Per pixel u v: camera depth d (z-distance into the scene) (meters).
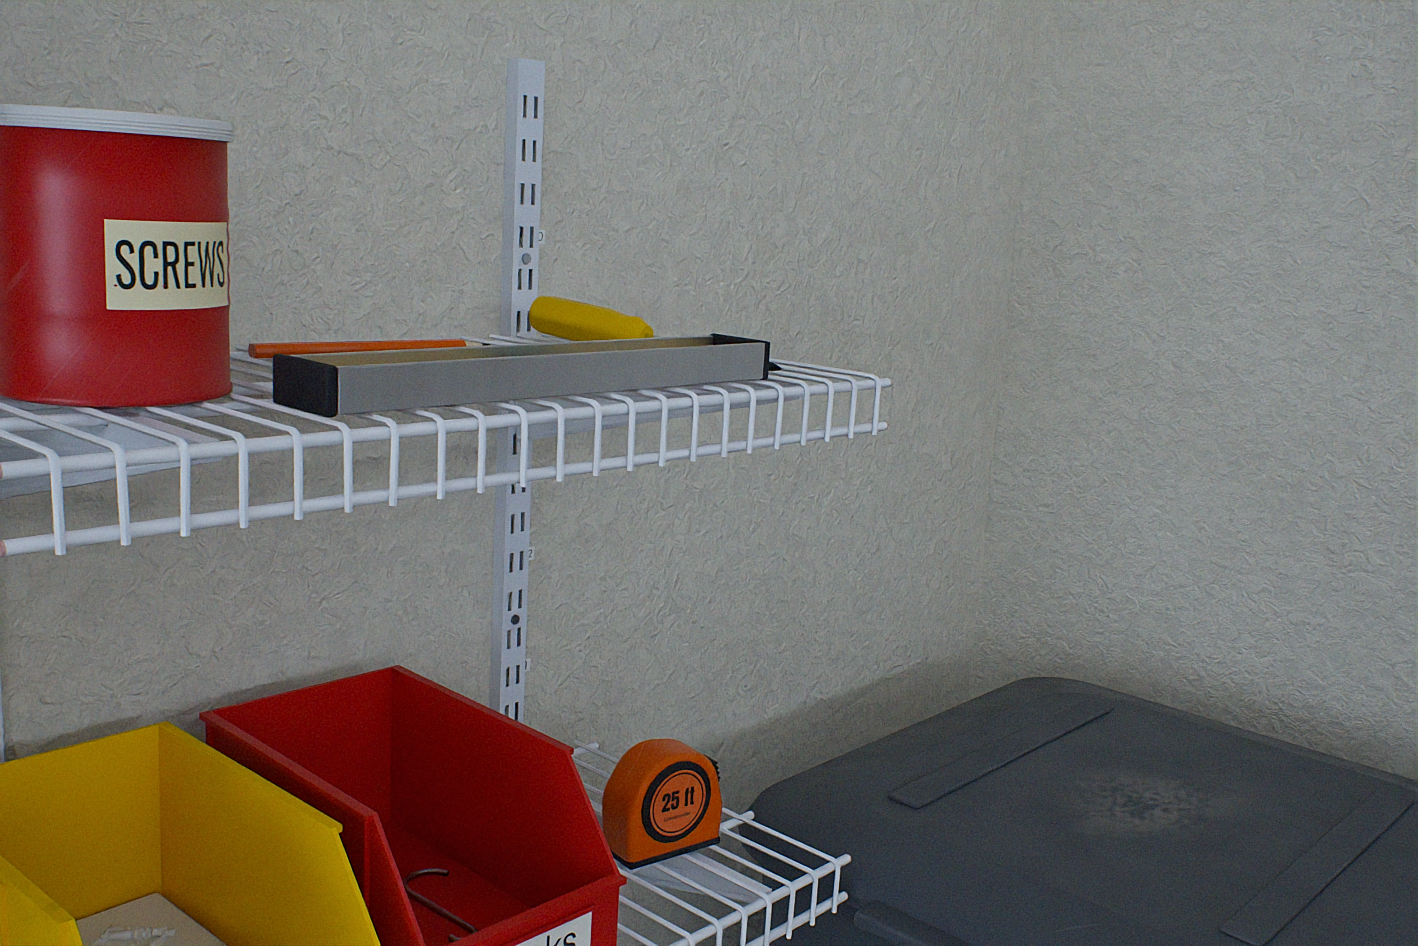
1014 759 1.180
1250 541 1.427
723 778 1.345
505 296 1.030
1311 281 1.357
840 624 1.449
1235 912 0.939
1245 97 1.382
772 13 1.202
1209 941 0.899
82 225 0.591
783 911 1.073
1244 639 1.442
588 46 1.054
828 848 1.024
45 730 0.833
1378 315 1.319
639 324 0.932
